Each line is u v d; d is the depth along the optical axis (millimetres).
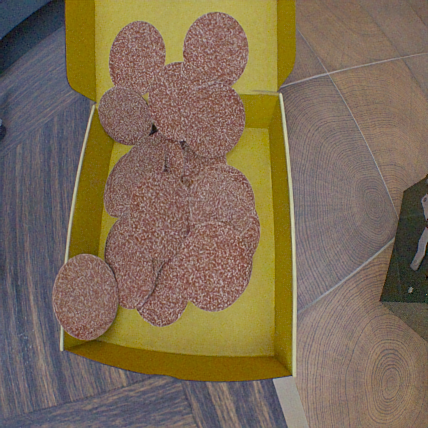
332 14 454
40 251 330
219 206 310
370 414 254
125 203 303
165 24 263
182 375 225
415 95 393
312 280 309
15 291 313
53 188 358
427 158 352
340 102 381
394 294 262
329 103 381
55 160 372
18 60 472
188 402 274
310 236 324
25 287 315
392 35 445
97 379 281
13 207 353
